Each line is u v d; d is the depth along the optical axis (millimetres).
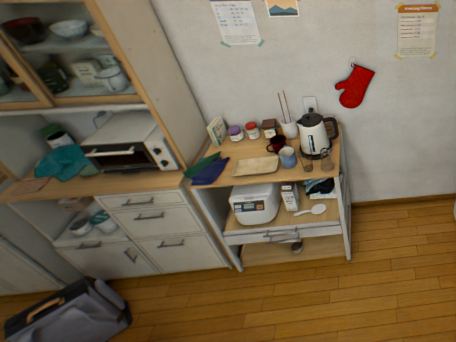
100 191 1457
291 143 1753
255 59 1605
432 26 1618
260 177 1545
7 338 1345
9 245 1575
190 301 1859
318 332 1741
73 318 1432
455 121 2033
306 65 1661
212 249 1831
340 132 1840
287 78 1693
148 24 1352
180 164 1574
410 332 1749
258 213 1715
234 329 1746
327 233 1861
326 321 1786
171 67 1496
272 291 1913
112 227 1678
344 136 1989
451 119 2018
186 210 1604
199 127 1714
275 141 1703
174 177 1534
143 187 1480
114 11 1169
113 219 1673
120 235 1675
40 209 1586
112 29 1155
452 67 1784
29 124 1557
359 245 2170
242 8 1446
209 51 1549
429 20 1596
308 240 2116
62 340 1518
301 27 1536
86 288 1536
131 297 1871
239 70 1630
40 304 1452
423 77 1799
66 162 1562
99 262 1770
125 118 1574
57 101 1304
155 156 1488
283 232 1800
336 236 2144
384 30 1599
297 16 1500
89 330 1594
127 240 1690
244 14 1463
